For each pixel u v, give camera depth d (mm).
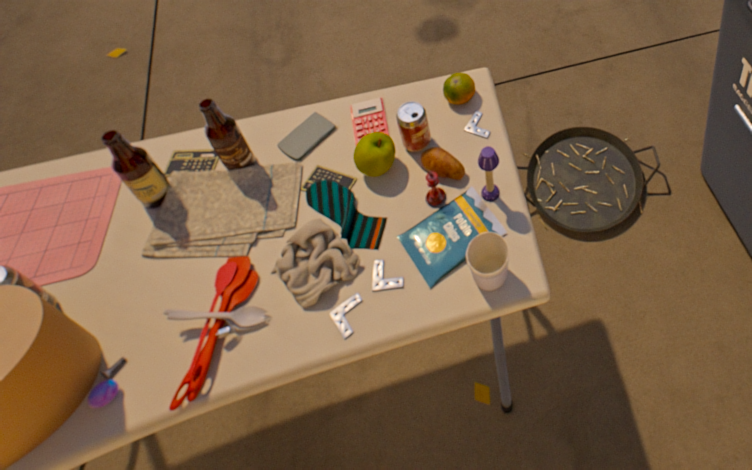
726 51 1934
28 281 1332
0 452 1222
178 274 1437
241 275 1415
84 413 1289
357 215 1519
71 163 1607
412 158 1618
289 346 1344
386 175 1587
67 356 1248
